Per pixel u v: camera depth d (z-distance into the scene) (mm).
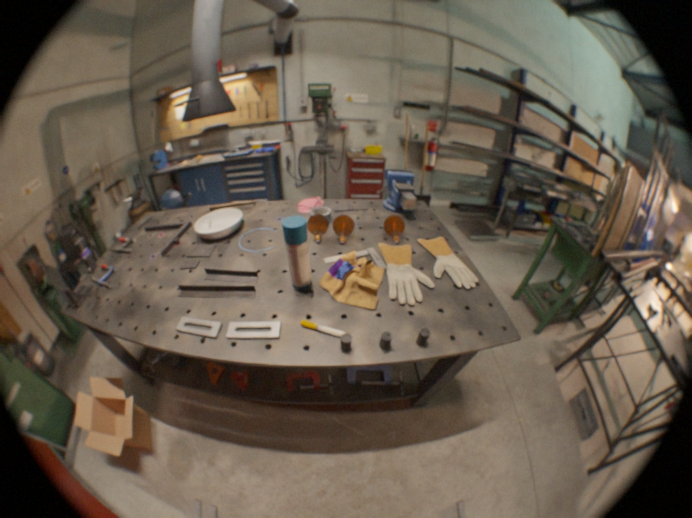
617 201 567
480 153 2826
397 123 2609
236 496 572
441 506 535
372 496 649
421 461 791
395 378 1039
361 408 1074
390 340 492
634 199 528
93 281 626
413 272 729
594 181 2698
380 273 693
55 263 987
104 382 644
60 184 951
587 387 801
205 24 486
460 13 1446
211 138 2551
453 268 745
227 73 1886
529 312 1568
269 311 609
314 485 702
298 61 2048
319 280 721
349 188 2698
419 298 637
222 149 2669
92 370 853
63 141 796
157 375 904
